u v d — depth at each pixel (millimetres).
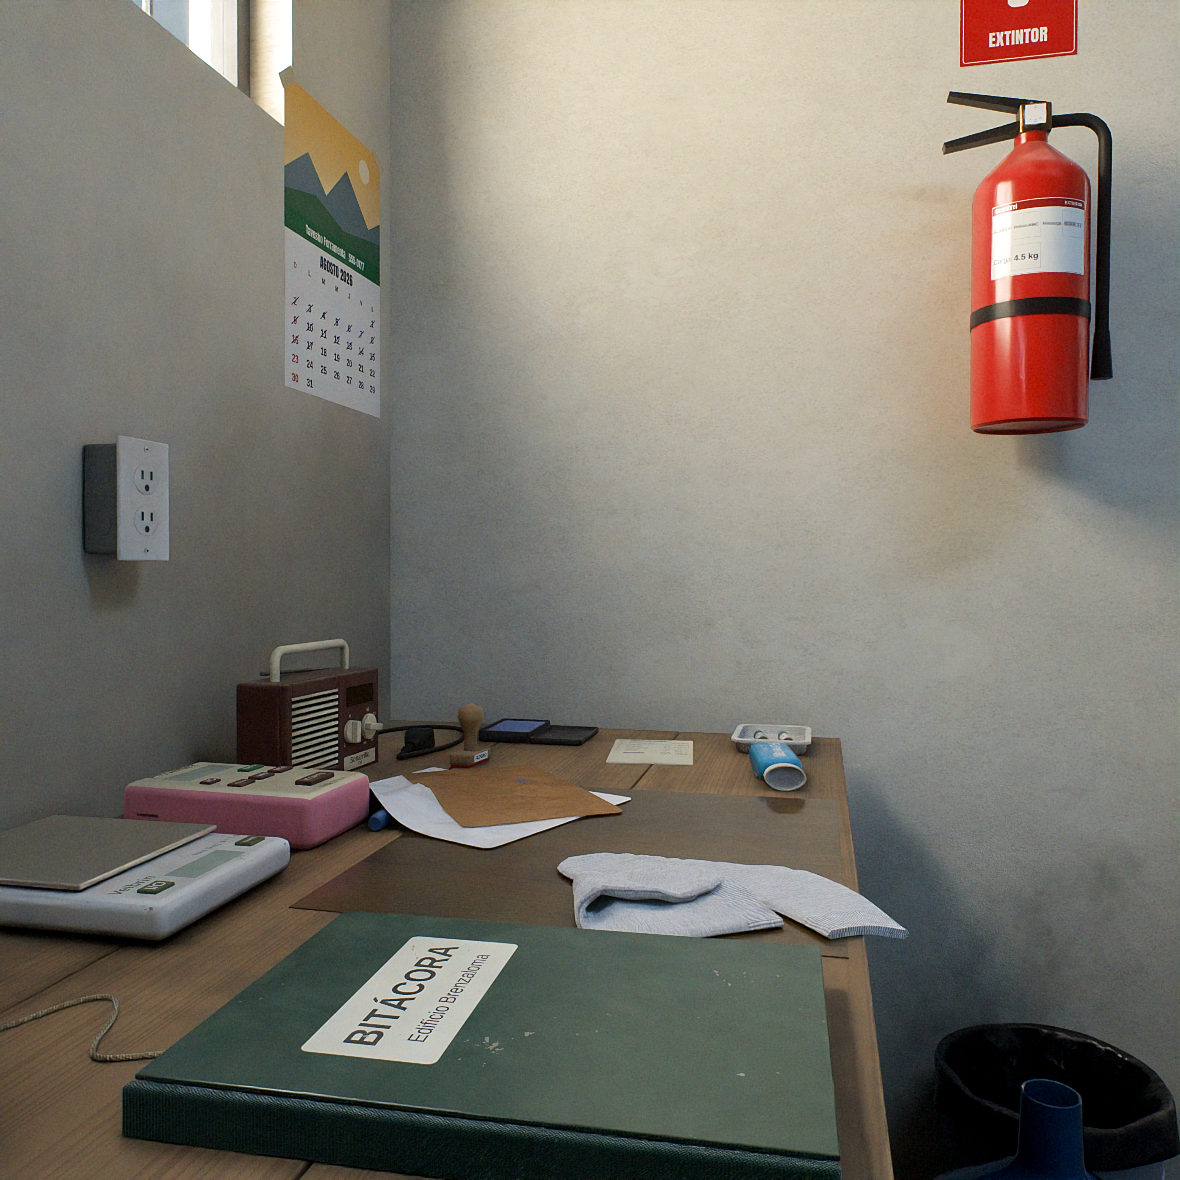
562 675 1513
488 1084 408
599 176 1489
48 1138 407
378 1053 434
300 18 1295
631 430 1483
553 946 557
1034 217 1200
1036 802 1360
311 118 1324
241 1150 397
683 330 1463
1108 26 1325
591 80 1490
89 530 913
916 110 1383
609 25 1482
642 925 628
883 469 1400
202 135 1092
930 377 1384
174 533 1049
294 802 817
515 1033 453
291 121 1274
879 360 1399
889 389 1397
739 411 1446
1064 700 1350
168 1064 424
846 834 876
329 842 847
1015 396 1213
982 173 1364
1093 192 1332
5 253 829
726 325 1448
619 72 1480
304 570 1314
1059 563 1349
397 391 1570
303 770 914
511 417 1526
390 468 1574
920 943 1398
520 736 1326
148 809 854
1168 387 1315
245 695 1030
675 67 1460
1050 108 1243
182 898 625
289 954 545
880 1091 446
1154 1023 1329
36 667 865
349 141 1430
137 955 599
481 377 1537
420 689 1568
